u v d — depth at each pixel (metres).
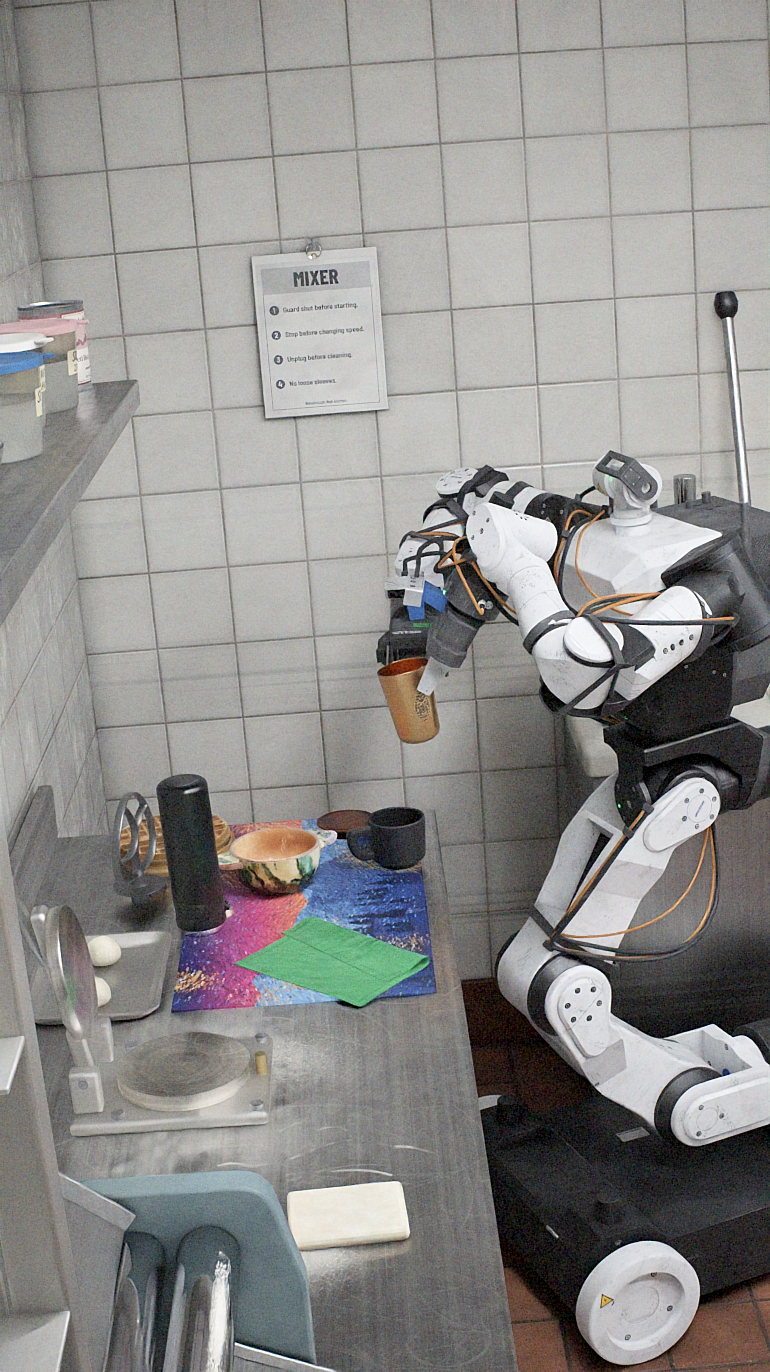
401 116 3.361
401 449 3.551
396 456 3.555
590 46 3.330
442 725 3.722
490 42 3.324
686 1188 3.060
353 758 3.739
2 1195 0.762
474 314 3.476
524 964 2.936
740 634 2.622
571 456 3.563
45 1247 0.770
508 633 3.667
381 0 3.297
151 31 3.303
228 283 3.447
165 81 3.331
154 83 3.331
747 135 3.385
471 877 3.824
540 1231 3.000
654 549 2.723
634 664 2.470
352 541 3.603
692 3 3.310
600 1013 2.909
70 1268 0.789
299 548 3.605
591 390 3.525
